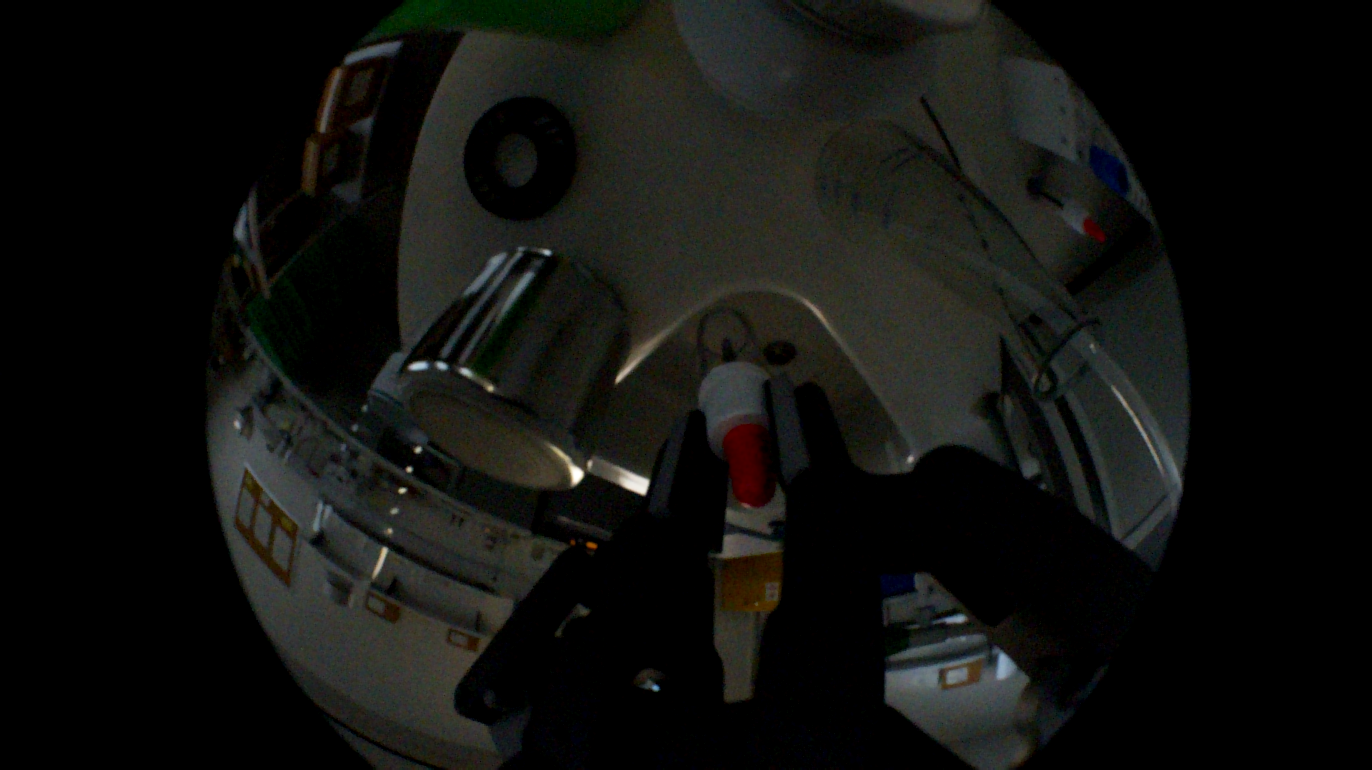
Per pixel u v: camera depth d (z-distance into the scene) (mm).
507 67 87
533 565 2039
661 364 606
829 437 56
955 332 239
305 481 788
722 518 75
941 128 101
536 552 1839
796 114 54
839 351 537
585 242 212
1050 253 129
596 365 223
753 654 2756
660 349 574
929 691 1235
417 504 1564
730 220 194
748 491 63
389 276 1094
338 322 973
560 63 96
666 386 657
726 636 2905
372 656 610
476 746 685
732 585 3086
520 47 76
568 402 187
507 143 139
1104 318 93
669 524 60
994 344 237
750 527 811
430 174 141
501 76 92
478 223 189
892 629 274
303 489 749
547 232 204
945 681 1066
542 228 200
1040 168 76
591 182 173
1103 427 88
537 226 199
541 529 1719
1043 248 130
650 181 174
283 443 544
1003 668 709
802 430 58
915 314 234
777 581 2710
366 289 1132
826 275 219
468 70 77
